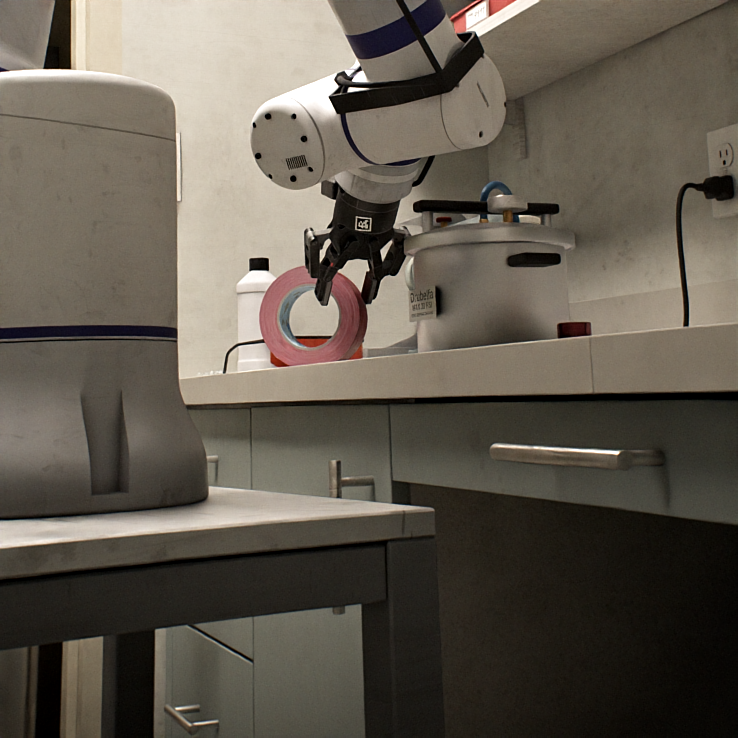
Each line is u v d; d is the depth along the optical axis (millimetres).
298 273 1664
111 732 1109
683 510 823
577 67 2035
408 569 770
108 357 858
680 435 827
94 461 842
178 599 702
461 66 1278
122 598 687
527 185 2220
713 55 1764
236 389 1658
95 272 863
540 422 987
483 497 1275
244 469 1687
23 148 868
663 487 843
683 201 1814
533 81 2116
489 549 1268
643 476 863
